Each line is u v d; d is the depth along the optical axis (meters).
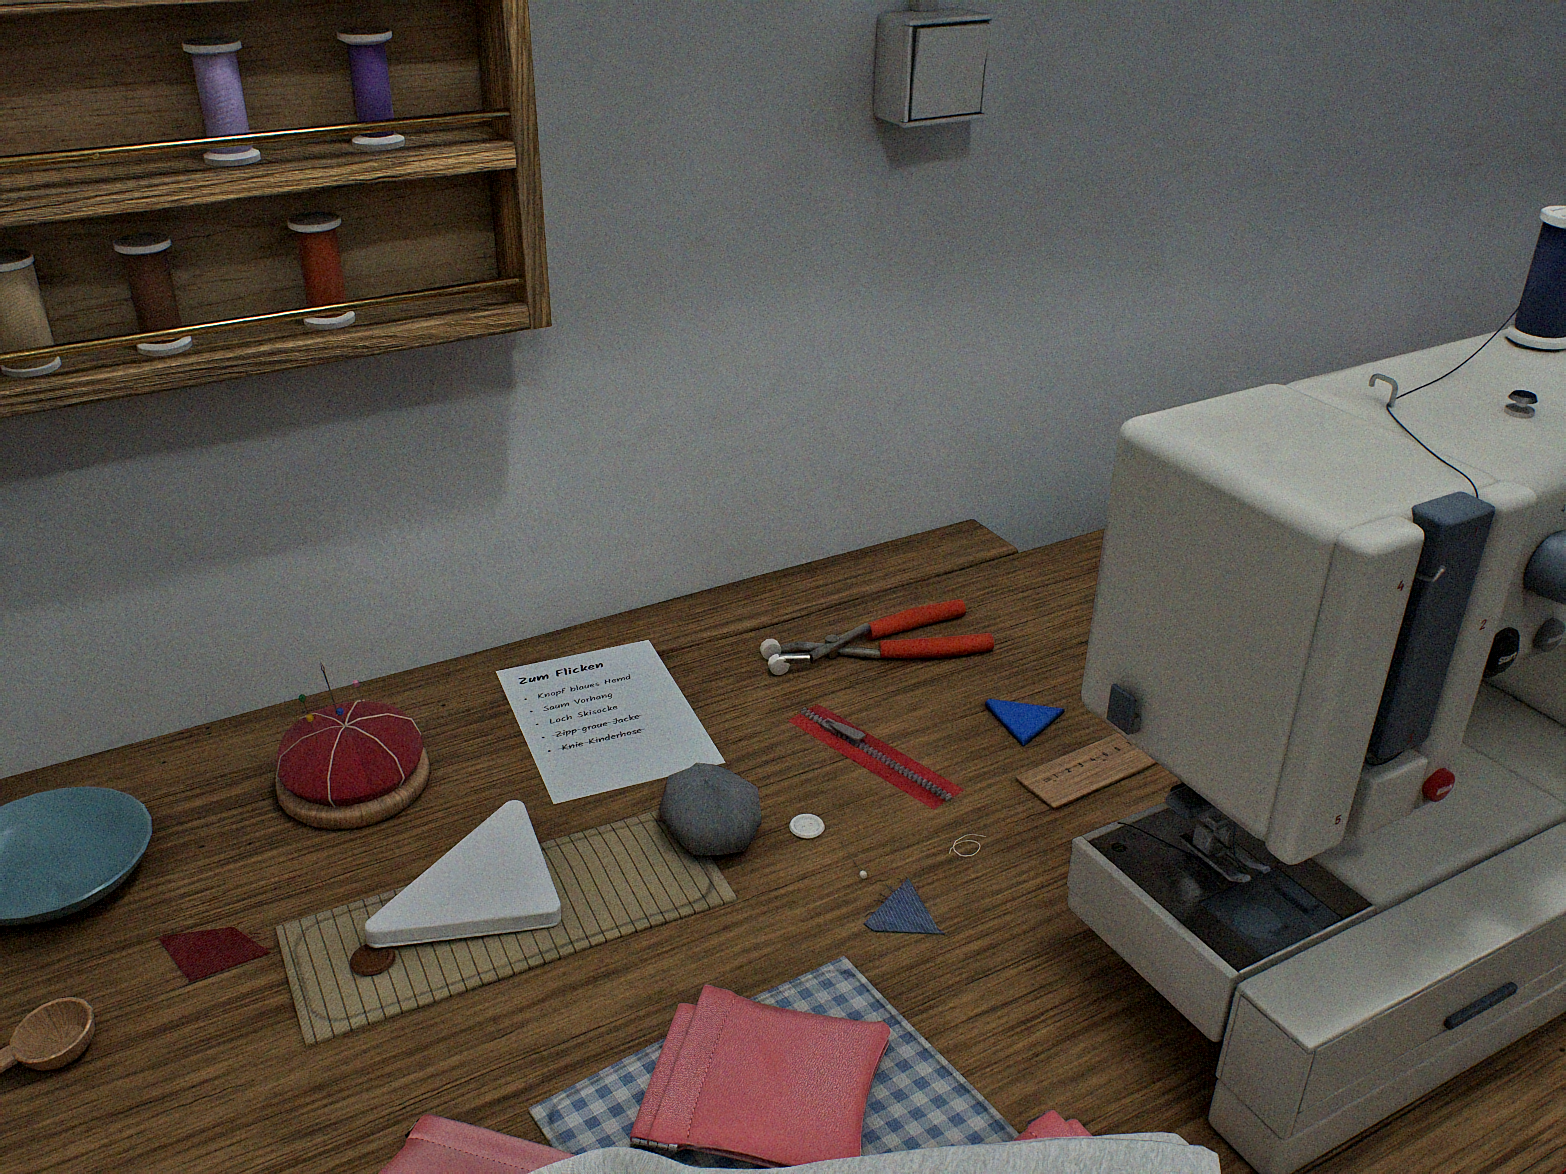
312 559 0.856
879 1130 0.607
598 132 0.826
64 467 0.760
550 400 0.889
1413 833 0.653
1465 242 1.282
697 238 0.890
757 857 0.762
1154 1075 0.636
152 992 0.673
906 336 1.008
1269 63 1.065
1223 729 0.541
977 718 0.877
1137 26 0.988
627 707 0.883
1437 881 0.631
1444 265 1.282
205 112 0.684
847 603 0.999
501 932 0.705
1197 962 0.589
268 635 0.864
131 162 0.696
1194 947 0.589
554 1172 0.537
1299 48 1.074
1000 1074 0.635
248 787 0.810
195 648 0.844
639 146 0.843
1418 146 1.192
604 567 0.966
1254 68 1.060
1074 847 0.647
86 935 0.706
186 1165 0.590
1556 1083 0.634
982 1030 0.658
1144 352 1.137
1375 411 0.558
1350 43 1.099
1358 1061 0.571
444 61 0.755
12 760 0.818
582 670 0.919
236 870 0.749
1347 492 0.494
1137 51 0.998
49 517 0.768
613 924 0.713
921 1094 0.623
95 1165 0.589
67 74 0.671
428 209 0.786
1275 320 1.200
